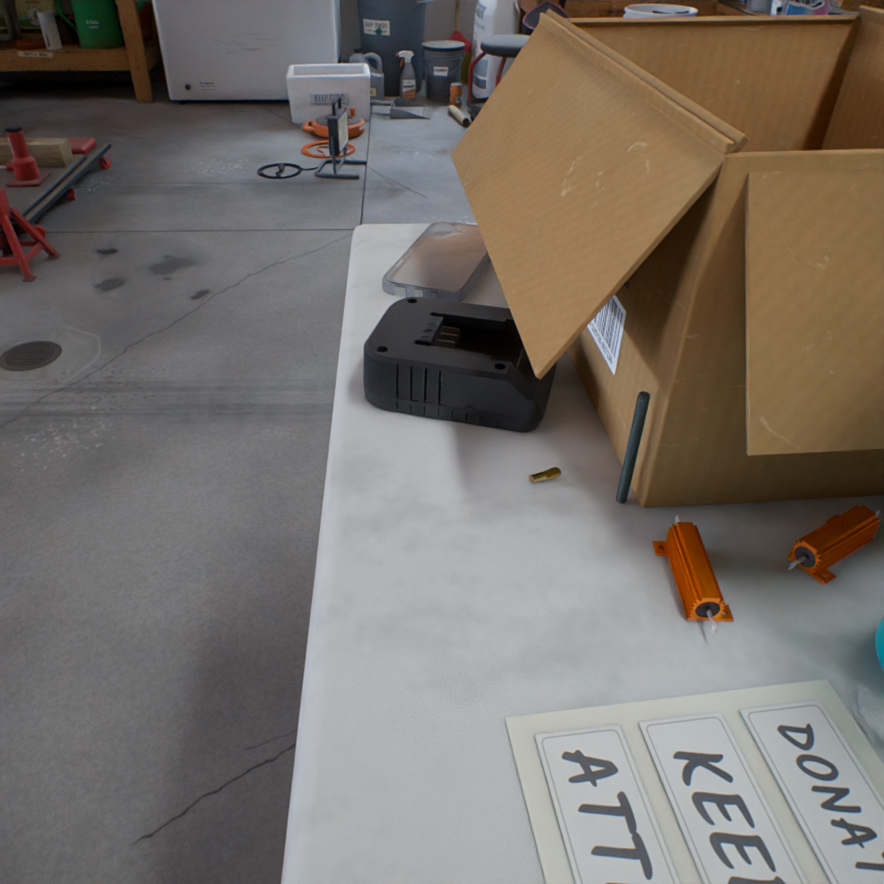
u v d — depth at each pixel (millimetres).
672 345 363
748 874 260
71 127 3785
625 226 348
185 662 1208
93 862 963
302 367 1934
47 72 4594
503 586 369
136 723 1121
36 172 2774
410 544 393
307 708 319
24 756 1079
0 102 4205
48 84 4569
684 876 261
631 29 597
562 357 545
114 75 4613
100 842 983
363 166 3274
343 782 289
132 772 1060
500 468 443
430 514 411
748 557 385
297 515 1486
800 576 375
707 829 272
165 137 3640
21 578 1353
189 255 2506
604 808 278
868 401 317
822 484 414
